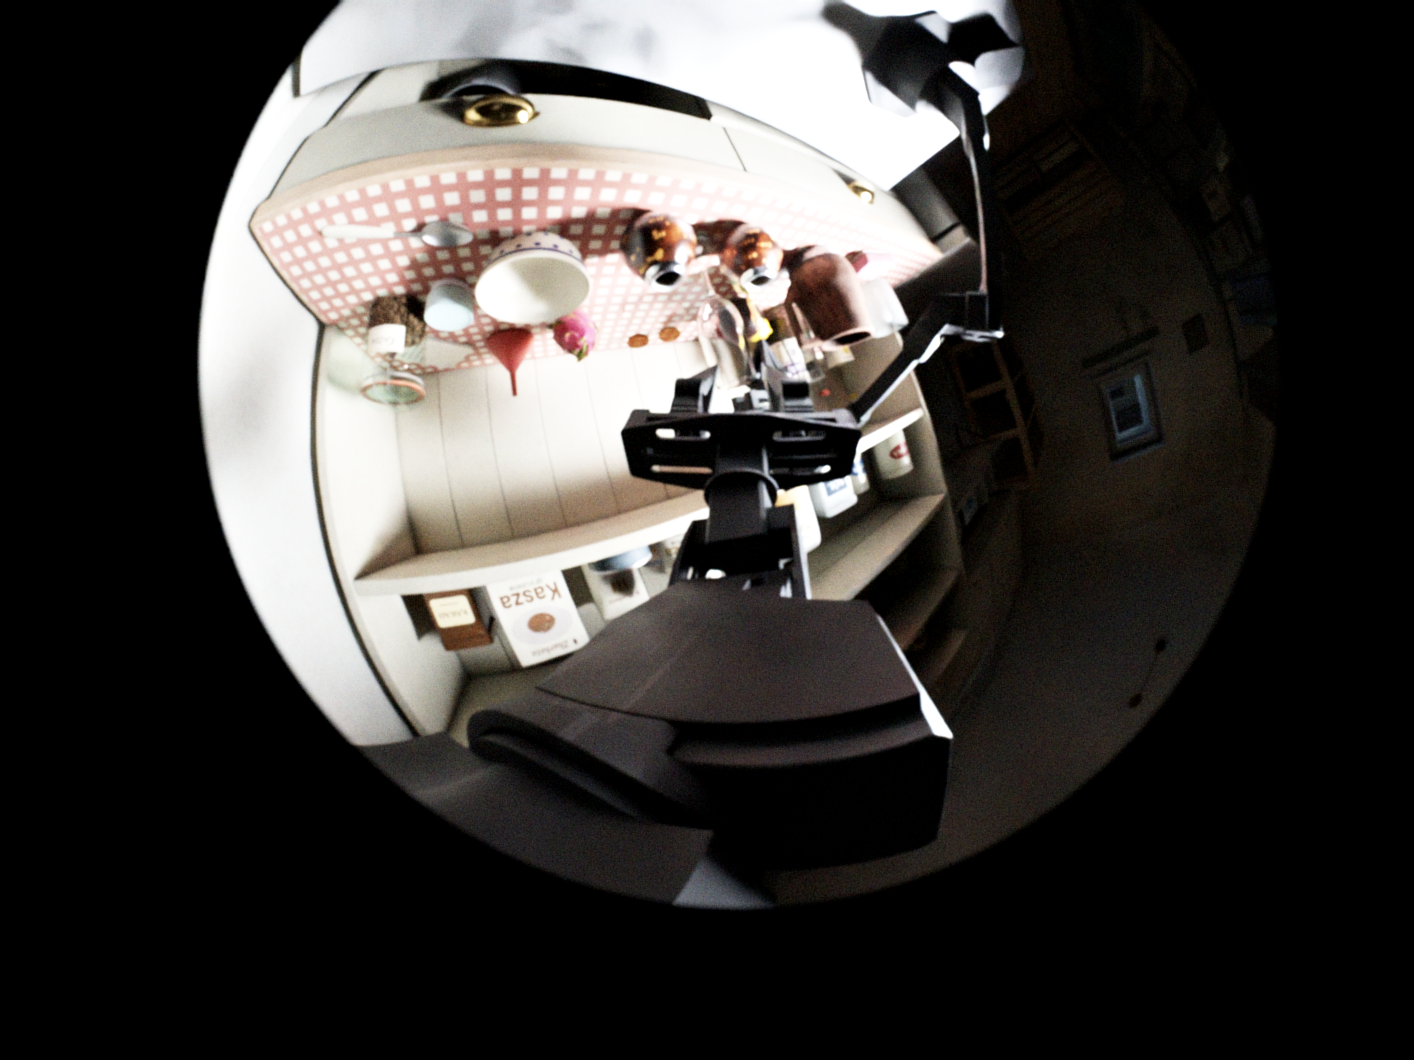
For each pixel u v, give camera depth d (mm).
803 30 244
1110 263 1192
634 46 225
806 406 208
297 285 114
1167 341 843
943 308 285
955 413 1586
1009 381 1393
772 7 208
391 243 193
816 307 533
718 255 429
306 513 106
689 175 315
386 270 216
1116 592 729
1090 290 1384
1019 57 201
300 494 105
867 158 509
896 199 779
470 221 240
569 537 419
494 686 267
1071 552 1440
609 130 294
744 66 289
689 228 349
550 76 543
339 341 220
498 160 198
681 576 116
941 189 788
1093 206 990
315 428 169
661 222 323
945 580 706
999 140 1252
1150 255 868
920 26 220
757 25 232
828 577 594
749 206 398
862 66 302
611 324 599
